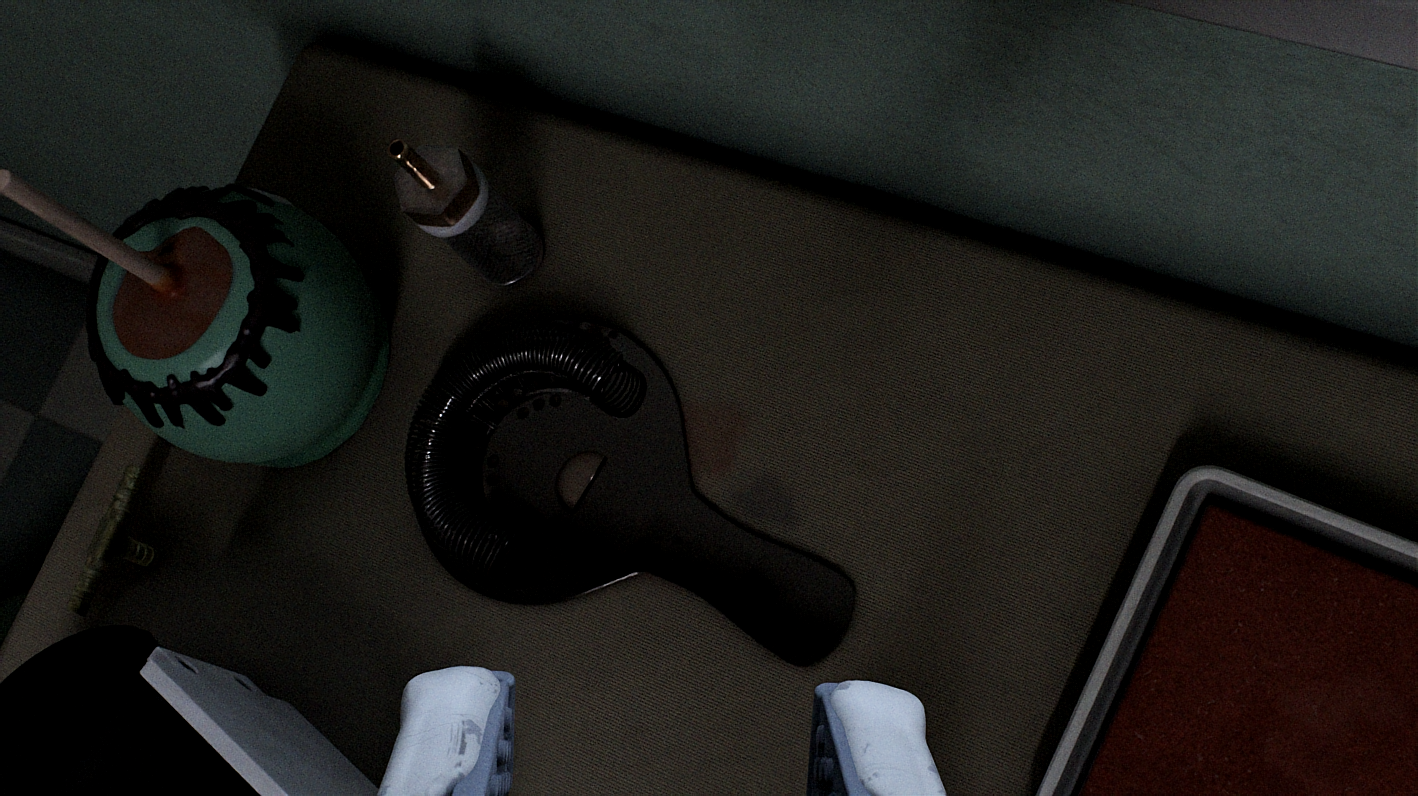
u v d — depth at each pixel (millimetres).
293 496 625
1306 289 526
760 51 532
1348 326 540
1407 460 514
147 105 967
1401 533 508
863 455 565
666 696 560
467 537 576
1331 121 424
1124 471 538
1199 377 540
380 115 664
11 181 499
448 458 592
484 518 580
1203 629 503
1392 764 477
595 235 620
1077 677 523
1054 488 543
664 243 611
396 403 624
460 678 221
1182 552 520
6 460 1786
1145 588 508
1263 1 324
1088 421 546
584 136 634
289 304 566
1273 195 475
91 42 884
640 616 571
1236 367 537
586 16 565
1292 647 494
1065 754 498
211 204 573
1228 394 535
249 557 623
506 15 595
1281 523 514
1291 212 481
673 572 569
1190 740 495
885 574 551
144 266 554
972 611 539
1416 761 476
